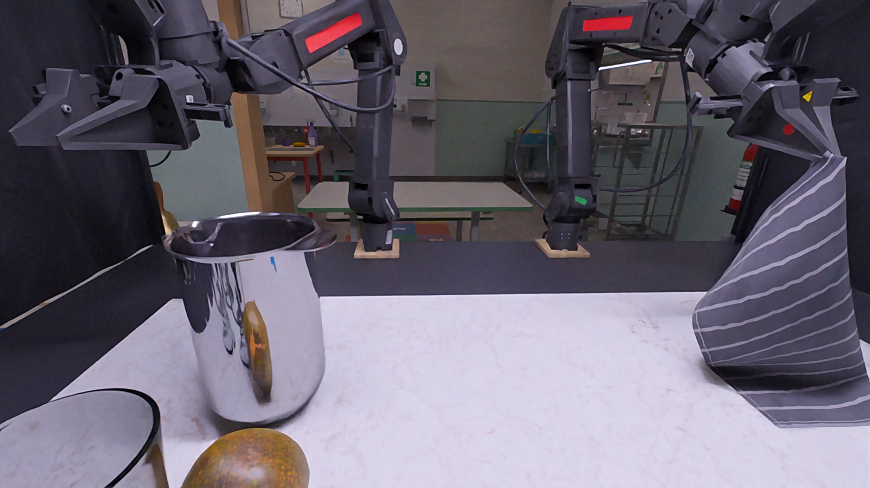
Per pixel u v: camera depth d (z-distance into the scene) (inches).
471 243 31.69
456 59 206.08
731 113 14.95
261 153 56.38
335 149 199.28
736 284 14.51
